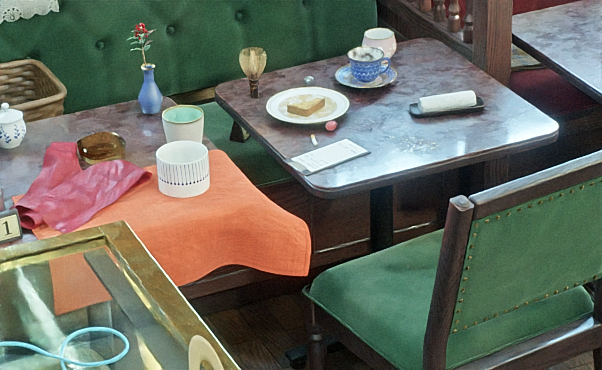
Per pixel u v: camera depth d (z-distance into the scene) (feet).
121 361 14.302
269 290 14.943
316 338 13.011
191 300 14.698
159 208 12.138
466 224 10.900
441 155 12.567
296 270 12.286
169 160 12.466
